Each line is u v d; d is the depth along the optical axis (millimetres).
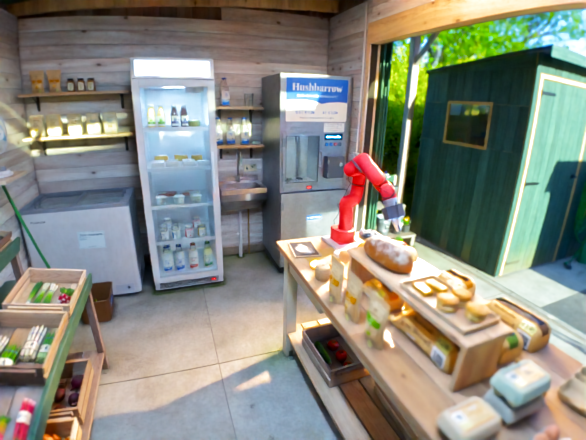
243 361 2146
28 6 2304
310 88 2775
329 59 3335
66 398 1590
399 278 1228
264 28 3060
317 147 3032
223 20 2922
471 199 3502
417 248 3958
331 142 2998
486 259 3377
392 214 1729
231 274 3254
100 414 1678
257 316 2617
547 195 3196
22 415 904
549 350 1094
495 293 2985
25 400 963
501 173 3117
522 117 2834
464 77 3398
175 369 2050
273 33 3102
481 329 931
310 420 1729
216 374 2028
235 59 3065
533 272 3391
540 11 1383
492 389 862
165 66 2328
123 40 2693
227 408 1787
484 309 951
